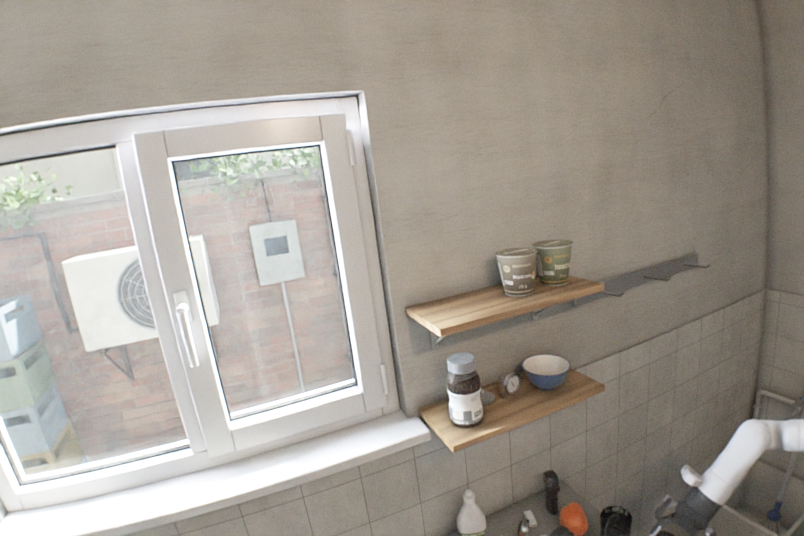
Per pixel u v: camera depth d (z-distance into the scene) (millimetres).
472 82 1030
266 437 981
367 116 946
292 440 1029
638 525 1553
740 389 1698
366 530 1083
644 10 1214
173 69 789
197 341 897
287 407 1021
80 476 872
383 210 990
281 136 905
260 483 896
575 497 1249
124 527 786
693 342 1500
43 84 705
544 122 1124
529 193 1136
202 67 808
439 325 891
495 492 1230
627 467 1457
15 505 798
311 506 1014
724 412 1671
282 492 981
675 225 1381
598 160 1213
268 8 837
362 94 944
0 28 654
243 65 836
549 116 1128
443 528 1178
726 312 1562
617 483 1450
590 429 1346
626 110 1231
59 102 721
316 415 1021
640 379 1407
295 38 866
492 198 1095
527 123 1105
